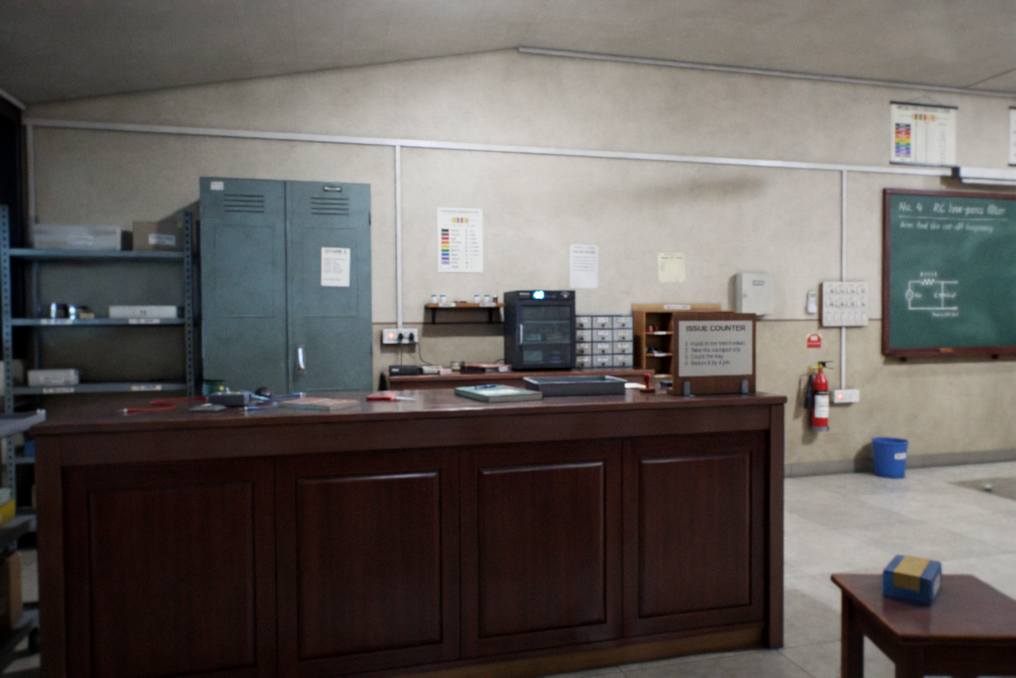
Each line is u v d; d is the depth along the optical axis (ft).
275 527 7.080
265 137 14.223
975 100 18.756
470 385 13.680
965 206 18.664
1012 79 17.848
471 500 7.574
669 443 8.153
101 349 13.615
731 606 8.436
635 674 7.912
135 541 6.746
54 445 6.488
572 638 7.910
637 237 16.392
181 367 13.984
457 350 15.383
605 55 15.974
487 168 15.450
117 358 13.690
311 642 7.185
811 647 8.530
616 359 15.432
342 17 12.138
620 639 8.056
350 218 13.176
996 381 19.175
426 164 15.110
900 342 18.247
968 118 18.713
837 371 17.875
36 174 13.262
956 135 18.628
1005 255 19.045
